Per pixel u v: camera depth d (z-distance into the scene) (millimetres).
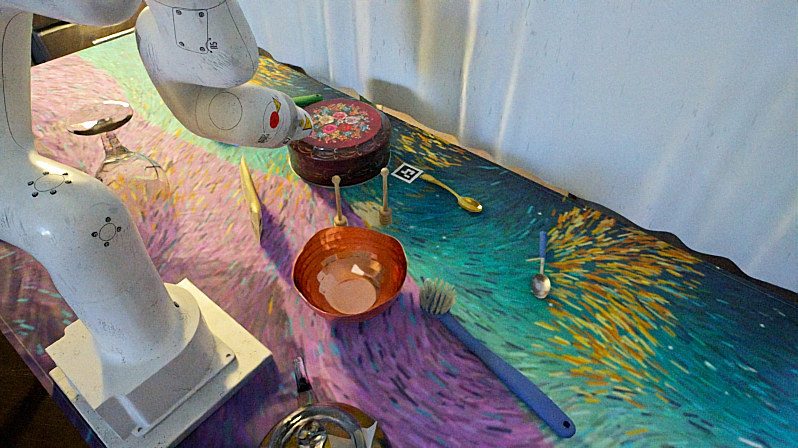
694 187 733
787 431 568
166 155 912
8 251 734
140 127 974
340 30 1015
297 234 774
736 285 722
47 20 1527
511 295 699
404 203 833
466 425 564
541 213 823
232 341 617
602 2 660
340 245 714
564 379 608
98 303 449
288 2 1072
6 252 733
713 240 746
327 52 1070
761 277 727
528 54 762
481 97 873
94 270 423
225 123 559
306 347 631
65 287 430
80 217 395
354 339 641
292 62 1175
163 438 530
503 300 692
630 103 713
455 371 612
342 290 696
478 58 824
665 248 772
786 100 589
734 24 582
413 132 985
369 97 1059
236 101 554
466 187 867
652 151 733
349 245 717
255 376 600
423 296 657
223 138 574
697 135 675
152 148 926
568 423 557
